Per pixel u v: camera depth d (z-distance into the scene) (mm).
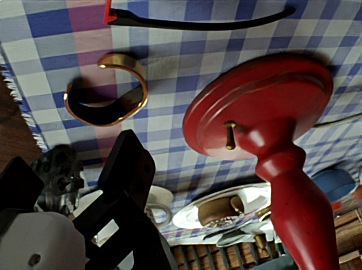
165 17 197
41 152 293
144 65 229
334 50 263
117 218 128
